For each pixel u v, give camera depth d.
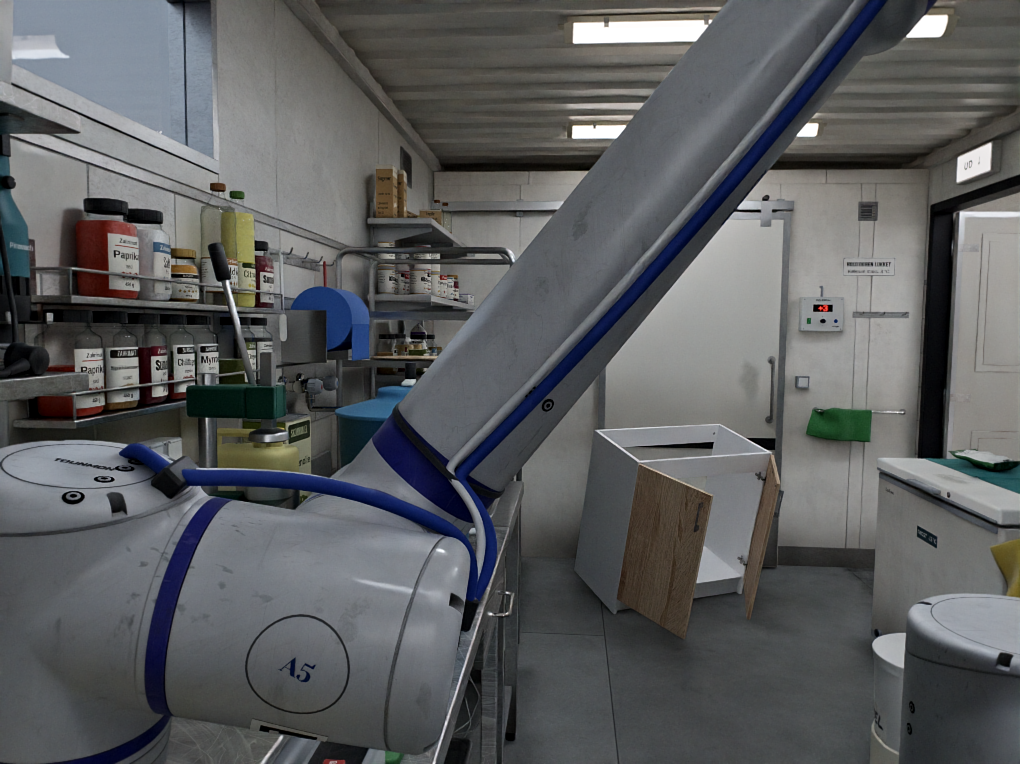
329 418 2.741
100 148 1.389
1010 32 2.642
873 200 4.473
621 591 3.780
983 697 0.514
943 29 2.462
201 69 1.806
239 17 1.953
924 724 0.556
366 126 3.162
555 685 3.069
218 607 0.320
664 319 4.535
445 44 2.814
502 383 0.447
